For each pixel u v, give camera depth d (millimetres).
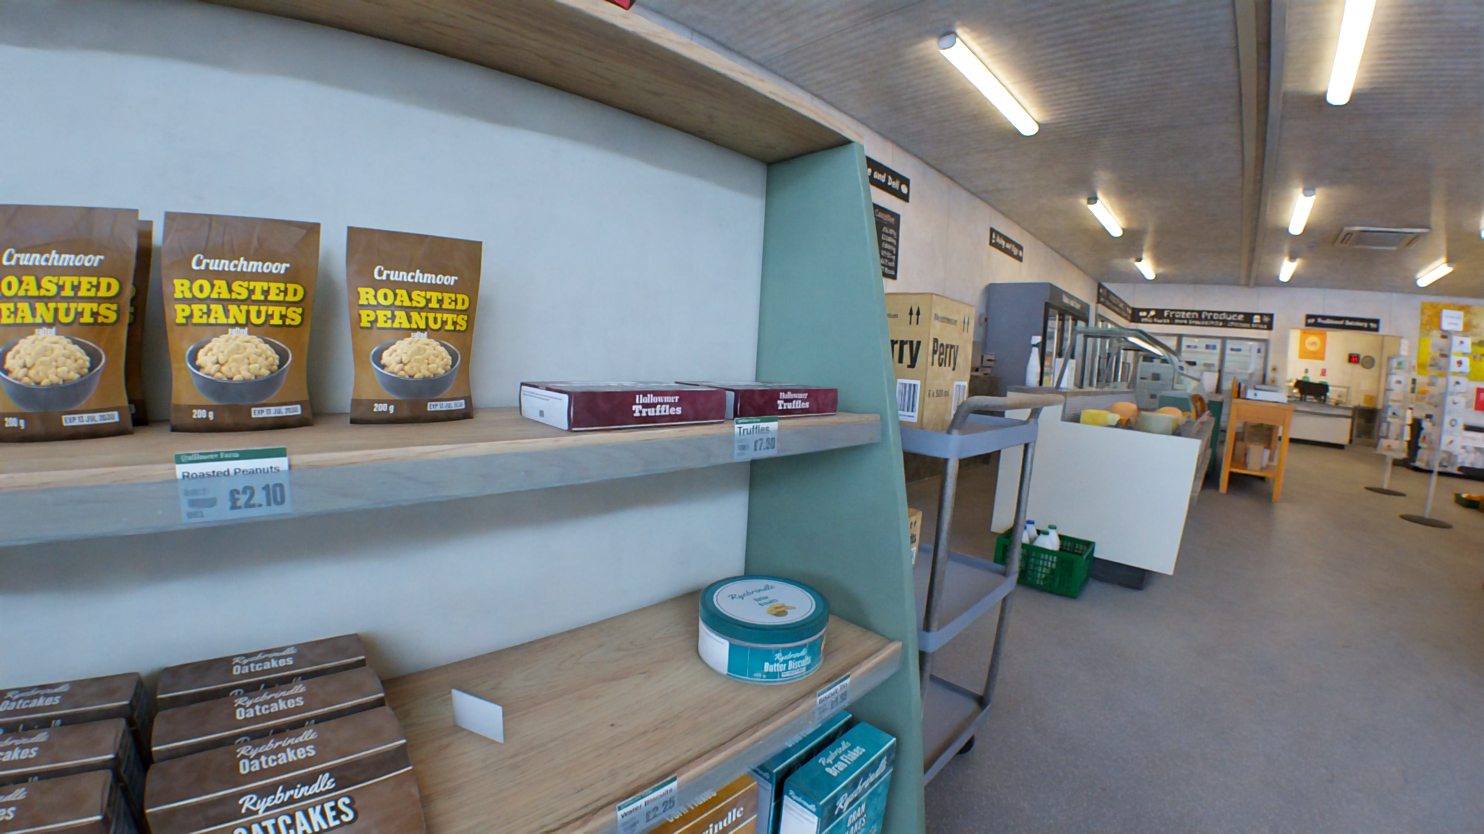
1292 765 1079
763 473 1005
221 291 383
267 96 454
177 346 371
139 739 320
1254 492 4510
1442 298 6073
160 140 392
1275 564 2590
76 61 318
